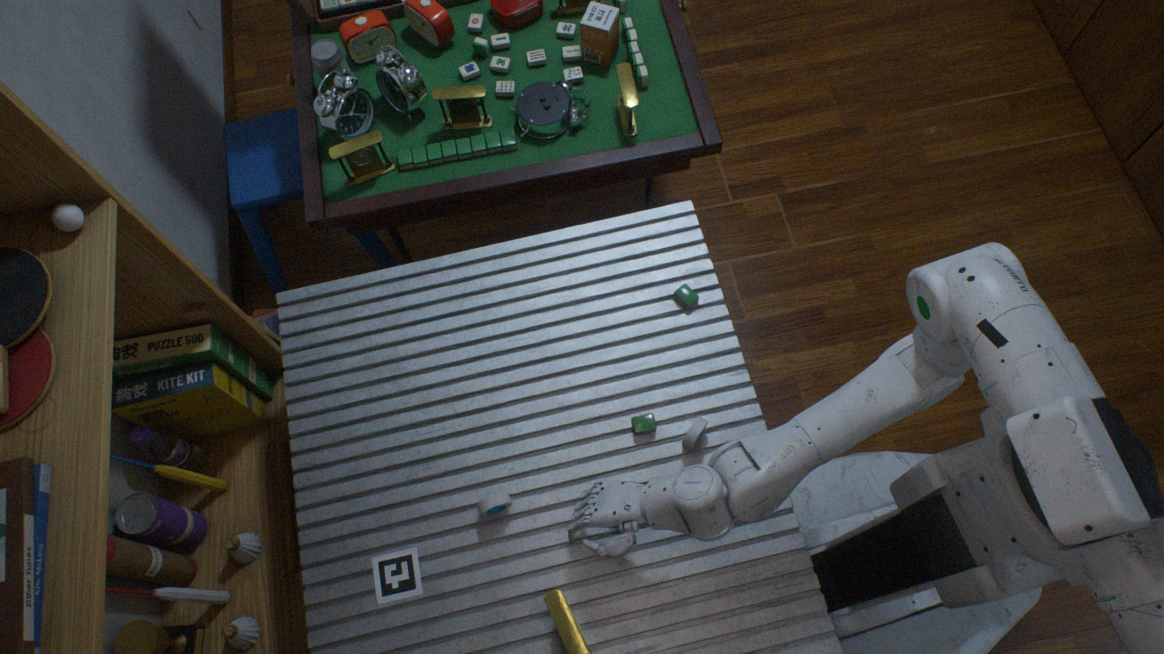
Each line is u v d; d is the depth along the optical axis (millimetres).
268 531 1718
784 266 2456
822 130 2639
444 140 1769
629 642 1319
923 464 1146
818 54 2757
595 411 1472
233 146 2156
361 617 1364
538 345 1539
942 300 925
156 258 1365
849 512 1798
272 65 2846
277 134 2165
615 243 1604
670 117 1766
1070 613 2048
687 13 2853
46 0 1739
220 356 1594
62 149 1095
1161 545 765
